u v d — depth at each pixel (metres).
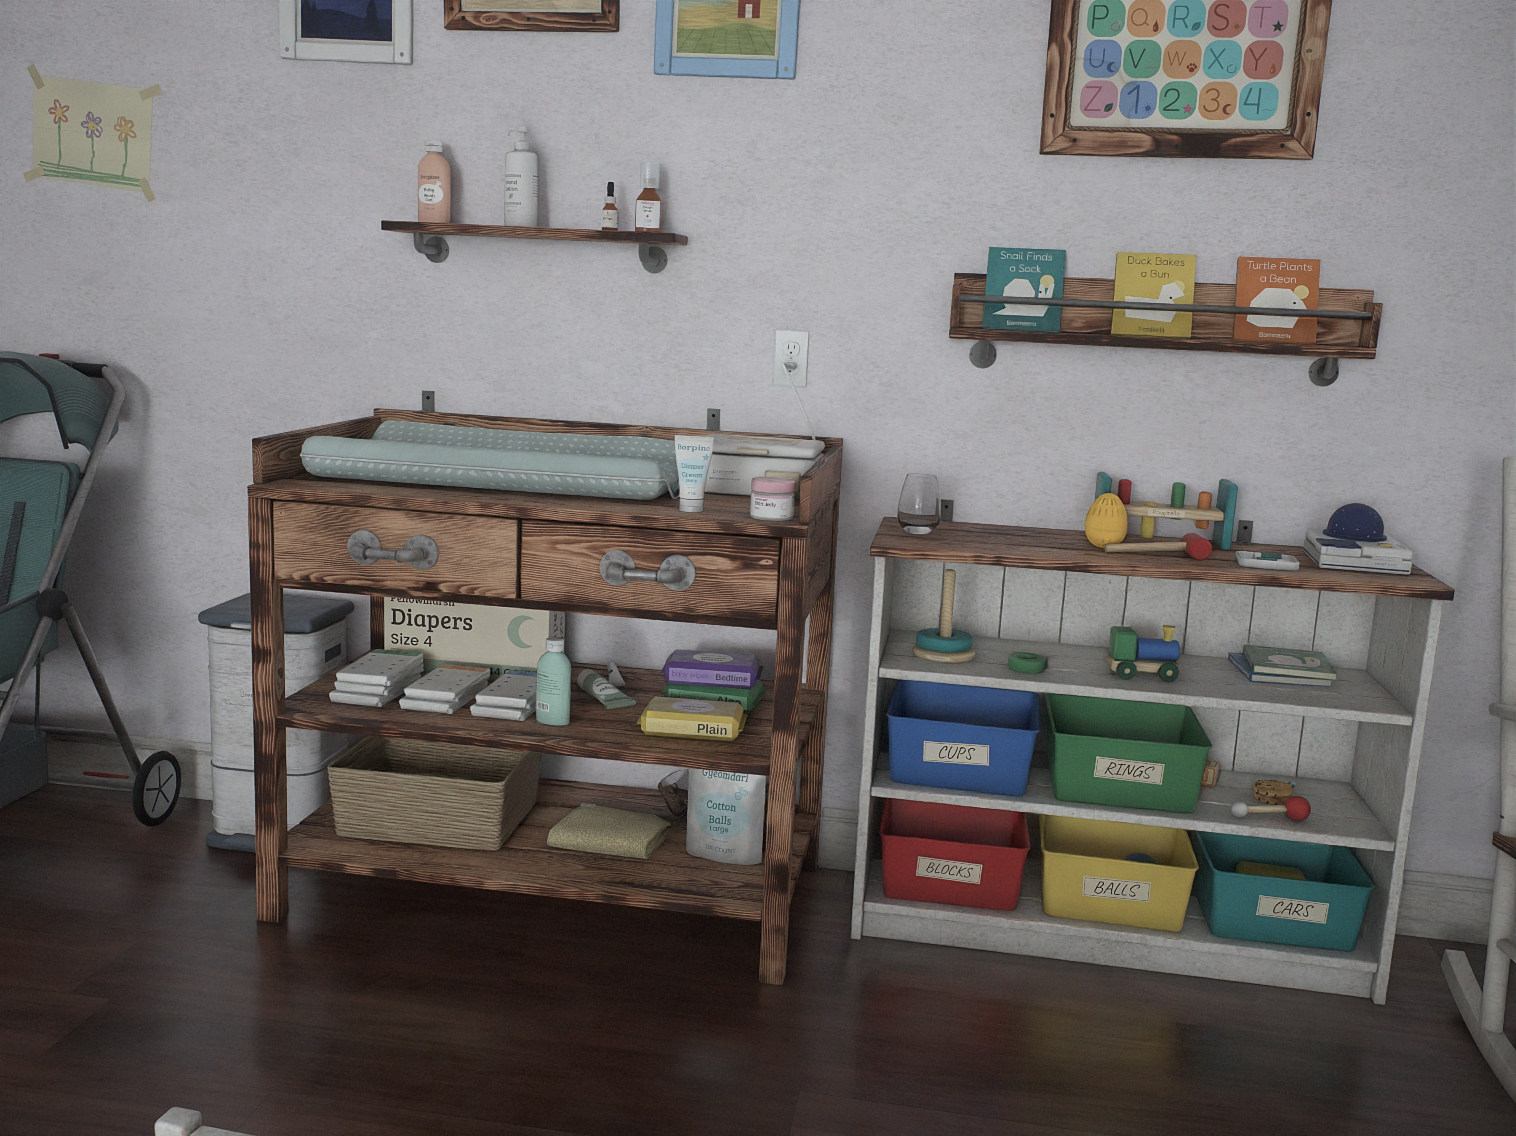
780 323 2.878
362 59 2.901
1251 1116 2.210
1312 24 2.592
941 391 2.849
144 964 2.519
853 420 2.890
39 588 2.821
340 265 3.012
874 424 2.884
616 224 2.818
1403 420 2.712
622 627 3.060
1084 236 2.746
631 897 2.564
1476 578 2.745
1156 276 2.710
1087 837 2.912
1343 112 2.629
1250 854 2.860
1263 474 2.774
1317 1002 2.585
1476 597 2.751
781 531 2.384
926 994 2.539
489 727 2.611
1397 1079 2.340
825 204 2.818
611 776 3.131
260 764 2.638
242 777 2.979
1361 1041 2.456
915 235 2.800
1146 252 2.733
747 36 2.773
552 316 2.955
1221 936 2.646
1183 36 2.642
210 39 2.967
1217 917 2.636
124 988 2.434
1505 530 2.506
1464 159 2.610
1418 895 2.866
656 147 2.853
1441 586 2.432
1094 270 2.755
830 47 2.760
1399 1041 2.463
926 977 2.602
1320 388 2.726
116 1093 2.129
